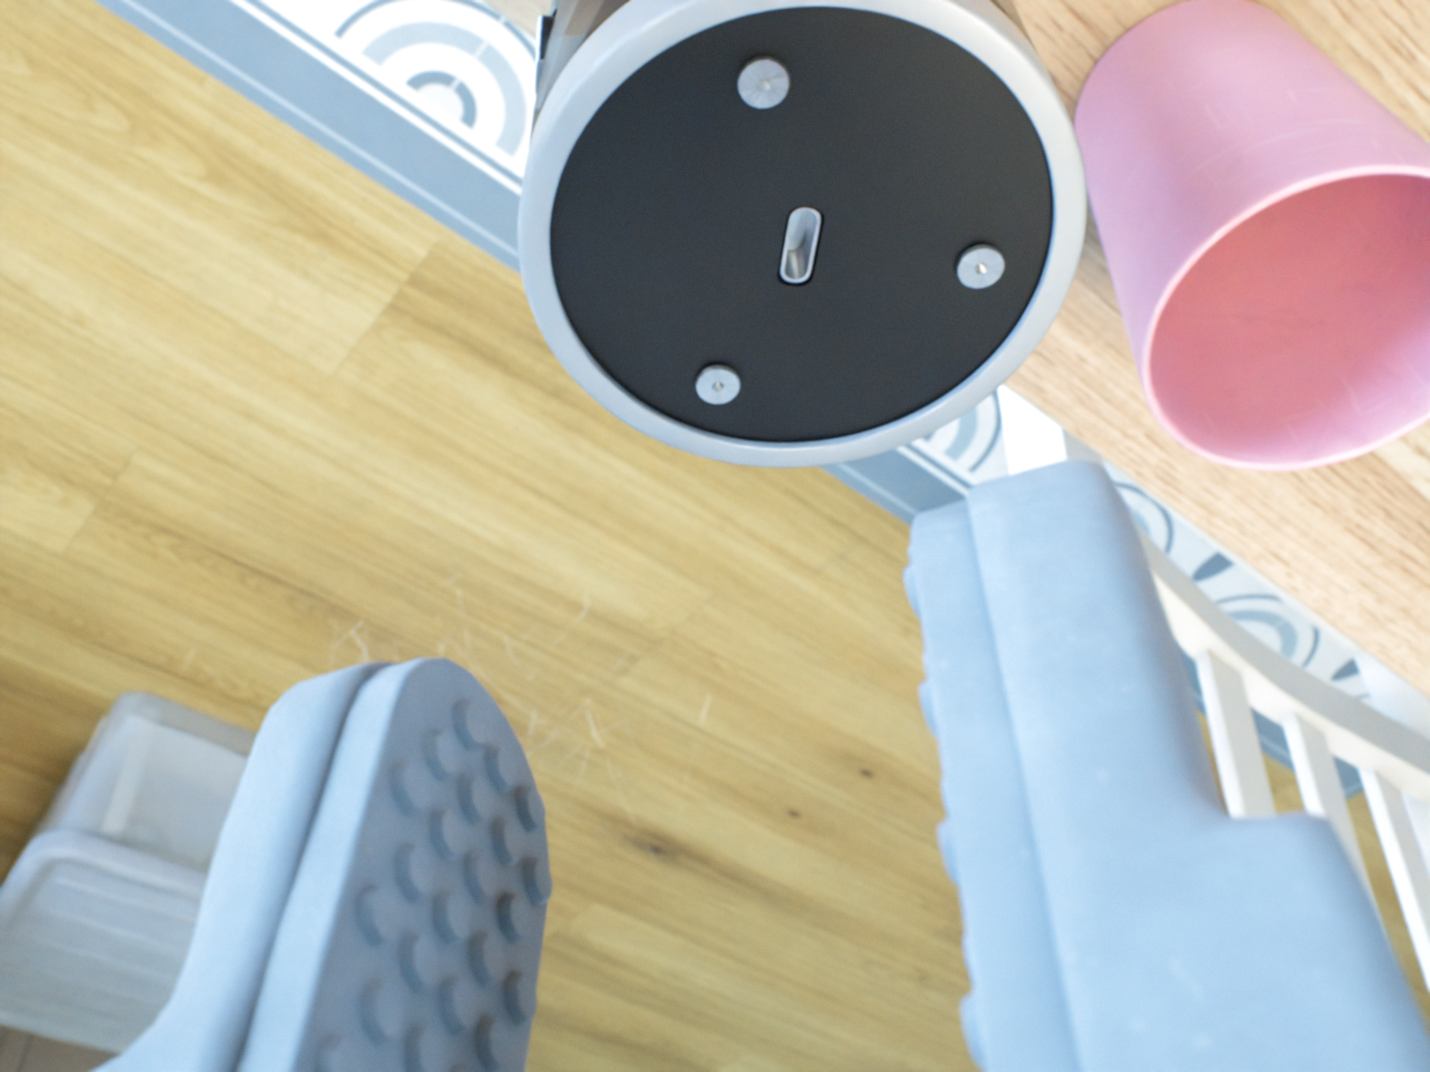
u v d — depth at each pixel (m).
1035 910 0.052
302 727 0.079
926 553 0.070
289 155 1.169
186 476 1.406
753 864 1.895
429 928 0.075
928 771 1.763
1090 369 0.409
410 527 1.460
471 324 1.288
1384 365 0.308
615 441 1.387
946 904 1.973
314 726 0.078
